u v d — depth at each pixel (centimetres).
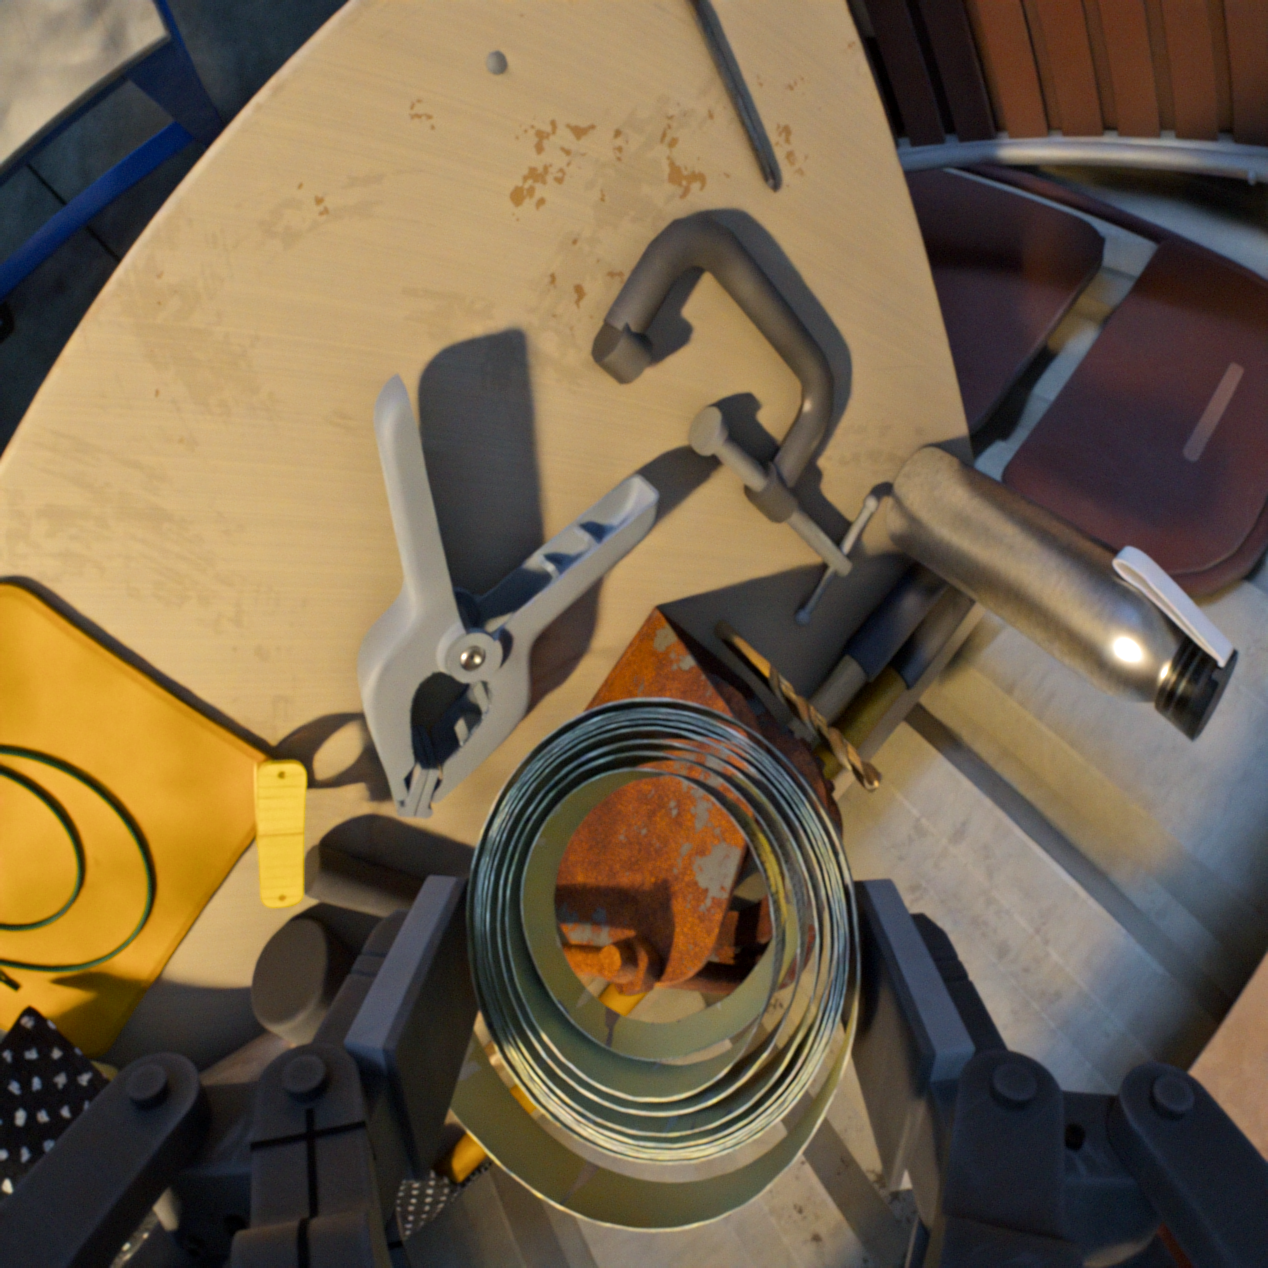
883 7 54.9
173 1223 5.4
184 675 24.7
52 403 17.9
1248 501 47.6
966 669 61.7
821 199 29.9
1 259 58.2
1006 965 47.8
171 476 21.4
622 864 31.6
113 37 20.4
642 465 32.0
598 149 24.0
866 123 29.0
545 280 25.6
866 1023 8.8
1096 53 46.7
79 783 23.4
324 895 30.0
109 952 27.2
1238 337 52.8
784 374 33.7
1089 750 51.2
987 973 48.2
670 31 22.8
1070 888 47.4
